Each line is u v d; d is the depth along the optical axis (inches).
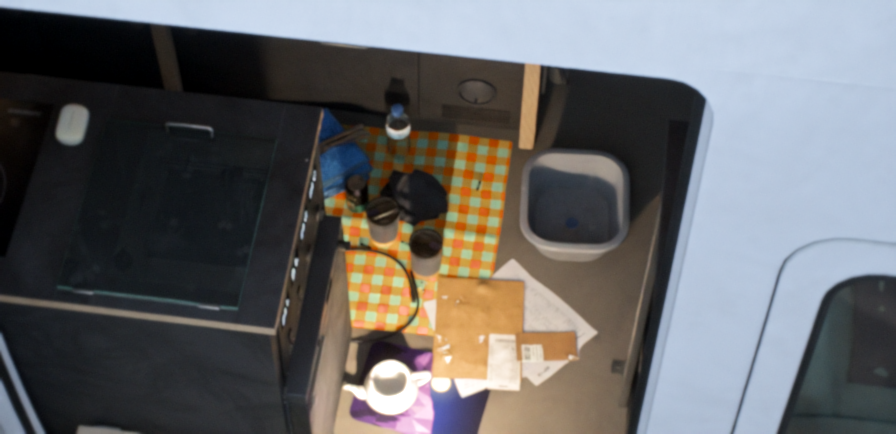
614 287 162.46
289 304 126.98
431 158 170.78
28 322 124.70
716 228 95.52
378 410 154.14
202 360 125.92
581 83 175.84
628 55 86.85
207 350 124.38
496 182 169.13
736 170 91.67
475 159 170.67
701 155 93.16
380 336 159.74
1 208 125.37
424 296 162.02
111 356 127.58
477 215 167.01
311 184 130.66
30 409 131.24
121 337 124.59
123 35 167.08
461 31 87.34
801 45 85.11
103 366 129.29
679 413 110.97
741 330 102.59
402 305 161.50
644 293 137.30
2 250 123.37
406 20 87.39
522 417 155.03
